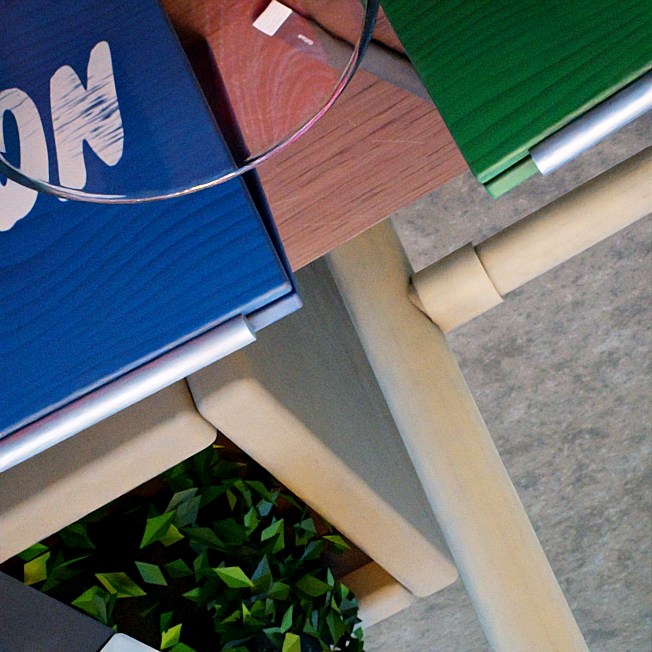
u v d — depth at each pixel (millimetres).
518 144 414
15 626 84
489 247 1225
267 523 1450
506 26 418
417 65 426
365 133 588
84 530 1309
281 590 1343
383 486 1448
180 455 1239
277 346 1331
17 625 84
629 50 406
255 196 465
